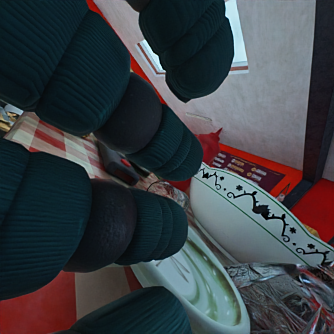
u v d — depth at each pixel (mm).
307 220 3121
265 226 198
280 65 2002
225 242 240
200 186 276
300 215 3218
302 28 1585
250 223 205
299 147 2984
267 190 3790
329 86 1610
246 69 2457
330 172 3006
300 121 2484
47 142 141
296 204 3339
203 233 286
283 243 196
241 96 2886
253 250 215
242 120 3468
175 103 5396
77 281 58
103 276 67
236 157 4784
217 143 397
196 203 283
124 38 4301
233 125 3898
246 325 69
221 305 87
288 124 2692
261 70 2223
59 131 192
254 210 201
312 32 1558
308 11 1459
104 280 66
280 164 3909
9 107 743
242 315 75
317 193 3225
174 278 86
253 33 1921
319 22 1288
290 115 2513
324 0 1170
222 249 263
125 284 72
